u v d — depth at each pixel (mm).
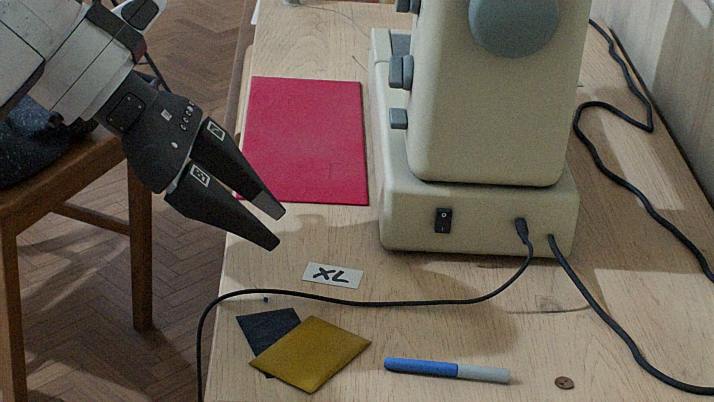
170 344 2171
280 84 1399
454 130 1016
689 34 1348
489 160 1031
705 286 1074
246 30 2420
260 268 1049
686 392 933
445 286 1044
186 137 980
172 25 3561
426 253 1091
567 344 980
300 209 1146
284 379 910
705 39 1294
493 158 1030
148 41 3438
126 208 2591
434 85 996
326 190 1179
